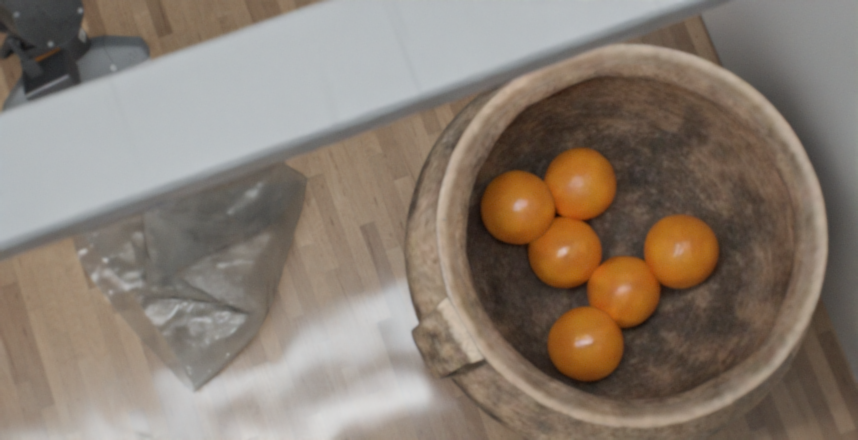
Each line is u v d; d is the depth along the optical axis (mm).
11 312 1346
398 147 1376
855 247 1199
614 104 1289
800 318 1073
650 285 1268
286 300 1347
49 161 349
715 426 1123
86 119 351
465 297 1087
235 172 356
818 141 1196
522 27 355
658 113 1287
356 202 1365
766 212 1256
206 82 352
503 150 1296
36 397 1330
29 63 1060
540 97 1130
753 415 1321
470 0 356
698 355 1275
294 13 357
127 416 1326
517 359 1082
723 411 1113
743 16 1274
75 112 351
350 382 1330
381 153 1375
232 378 1332
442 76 352
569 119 1303
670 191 1326
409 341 1338
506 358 1076
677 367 1277
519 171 1272
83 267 1355
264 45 354
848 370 1329
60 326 1343
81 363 1336
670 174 1320
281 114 351
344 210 1364
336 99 351
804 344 1334
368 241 1357
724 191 1292
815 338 1335
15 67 1396
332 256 1355
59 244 1359
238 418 1324
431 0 356
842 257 1242
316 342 1338
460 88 355
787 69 1209
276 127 350
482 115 1107
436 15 355
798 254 1096
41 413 1327
